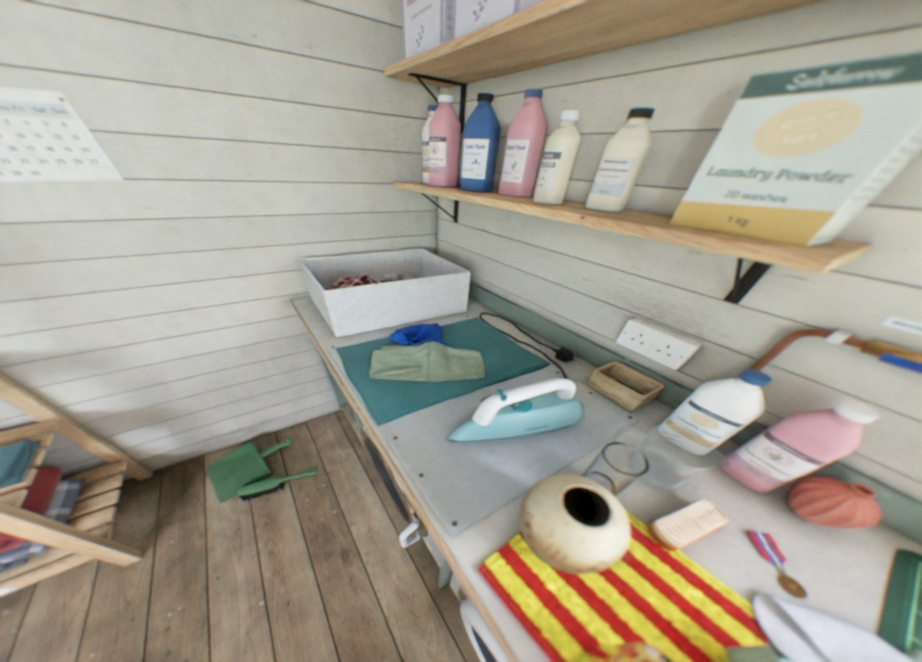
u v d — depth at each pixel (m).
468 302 1.211
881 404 0.464
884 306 0.428
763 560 0.444
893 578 0.431
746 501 0.524
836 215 0.343
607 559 0.339
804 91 0.330
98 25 0.603
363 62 0.837
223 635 0.896
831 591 0.415
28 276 0.771
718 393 0.526
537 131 0.659
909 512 0.471
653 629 0.368
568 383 0.600
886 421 0.466
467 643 0.908
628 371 0.763
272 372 1.326
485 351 0.889
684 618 0.379
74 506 1.032
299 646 0.884
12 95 0.603
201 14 0.656
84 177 0.715
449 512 0.478
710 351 0.625
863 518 0.435
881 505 0.494
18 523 0.740
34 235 0.733
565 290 0.865
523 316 1.027
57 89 0.625
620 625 0.370
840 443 0.428
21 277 0.766
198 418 1.284
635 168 0.525
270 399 1.415
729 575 0.425
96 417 1.072
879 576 0.434
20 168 0.662
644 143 0.499
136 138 0.718
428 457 0.564
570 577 0.411
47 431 0.940
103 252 0.813
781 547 0.461
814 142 0.336
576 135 0.552
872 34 0.361
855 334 0.459
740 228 0.412
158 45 0.653
